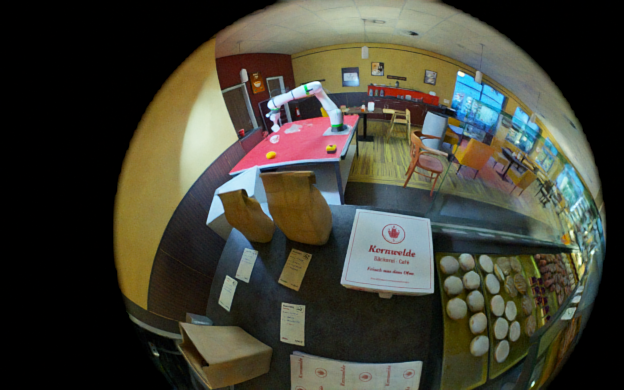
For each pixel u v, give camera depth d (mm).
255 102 1811
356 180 2052
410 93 2969
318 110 3822
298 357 268
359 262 351
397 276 330
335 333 332
